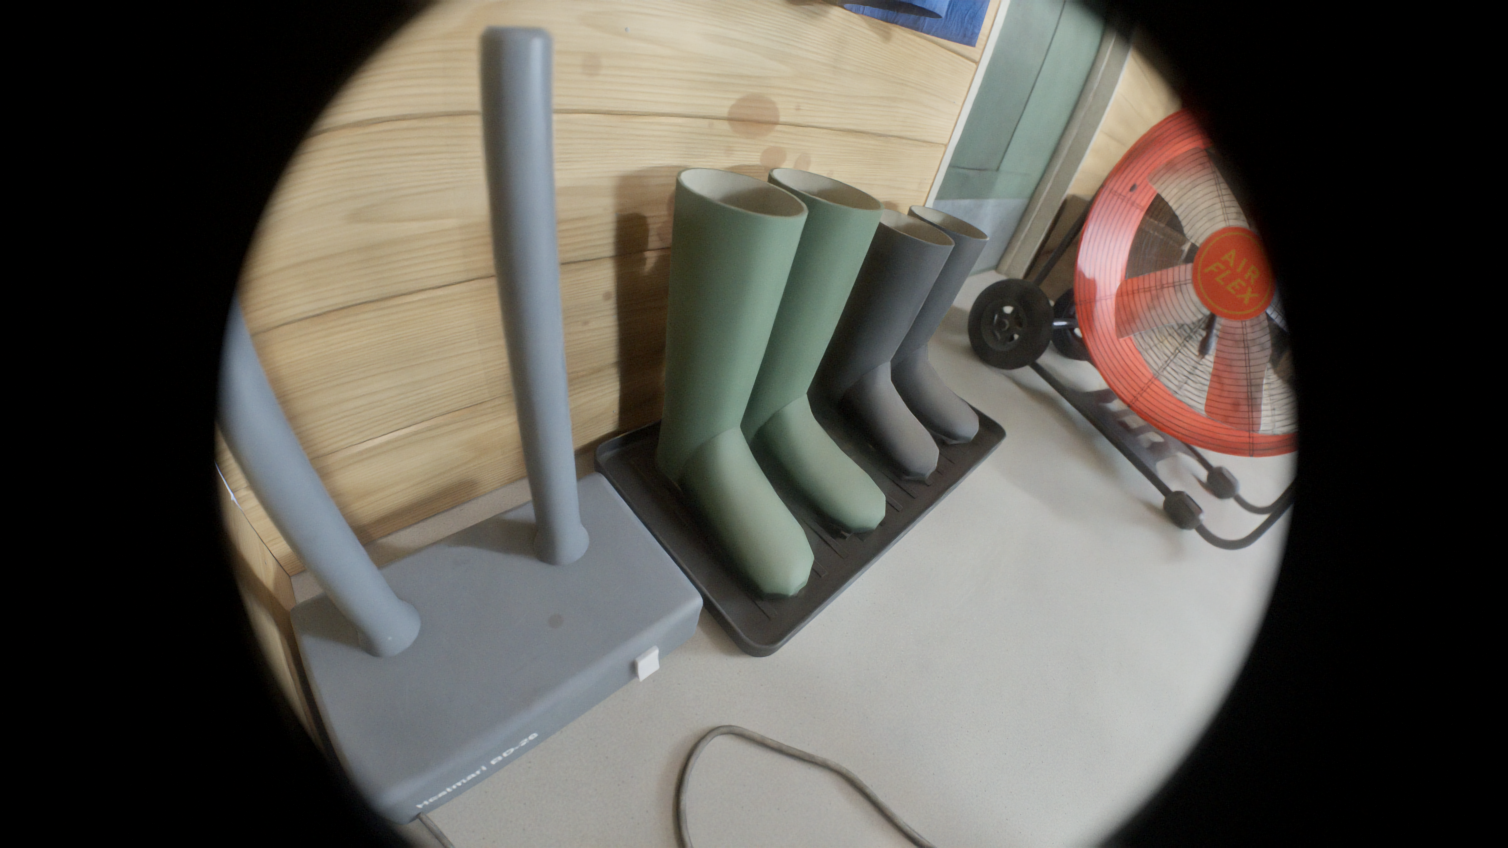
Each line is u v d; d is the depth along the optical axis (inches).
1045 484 31.84
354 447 16.17
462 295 15.79
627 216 18.43
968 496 29.29
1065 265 59.76
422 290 14.83
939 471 30.13
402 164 12.04
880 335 26.98
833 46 19.53
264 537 14.95
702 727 16.84
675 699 17.39
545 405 12.16
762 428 25.16
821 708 18.20
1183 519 30.51
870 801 15.90
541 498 14.61
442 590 15.05
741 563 20.41
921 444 28.08
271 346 12.08
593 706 15.92
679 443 22.14
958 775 17.03
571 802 14.12
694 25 15.11
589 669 14.40
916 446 27.91
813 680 19.00
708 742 16.31
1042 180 57.29
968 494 29.42
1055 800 16.60
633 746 15.87
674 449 22.62
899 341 27.58
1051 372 45.47
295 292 11.84
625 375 23.89
